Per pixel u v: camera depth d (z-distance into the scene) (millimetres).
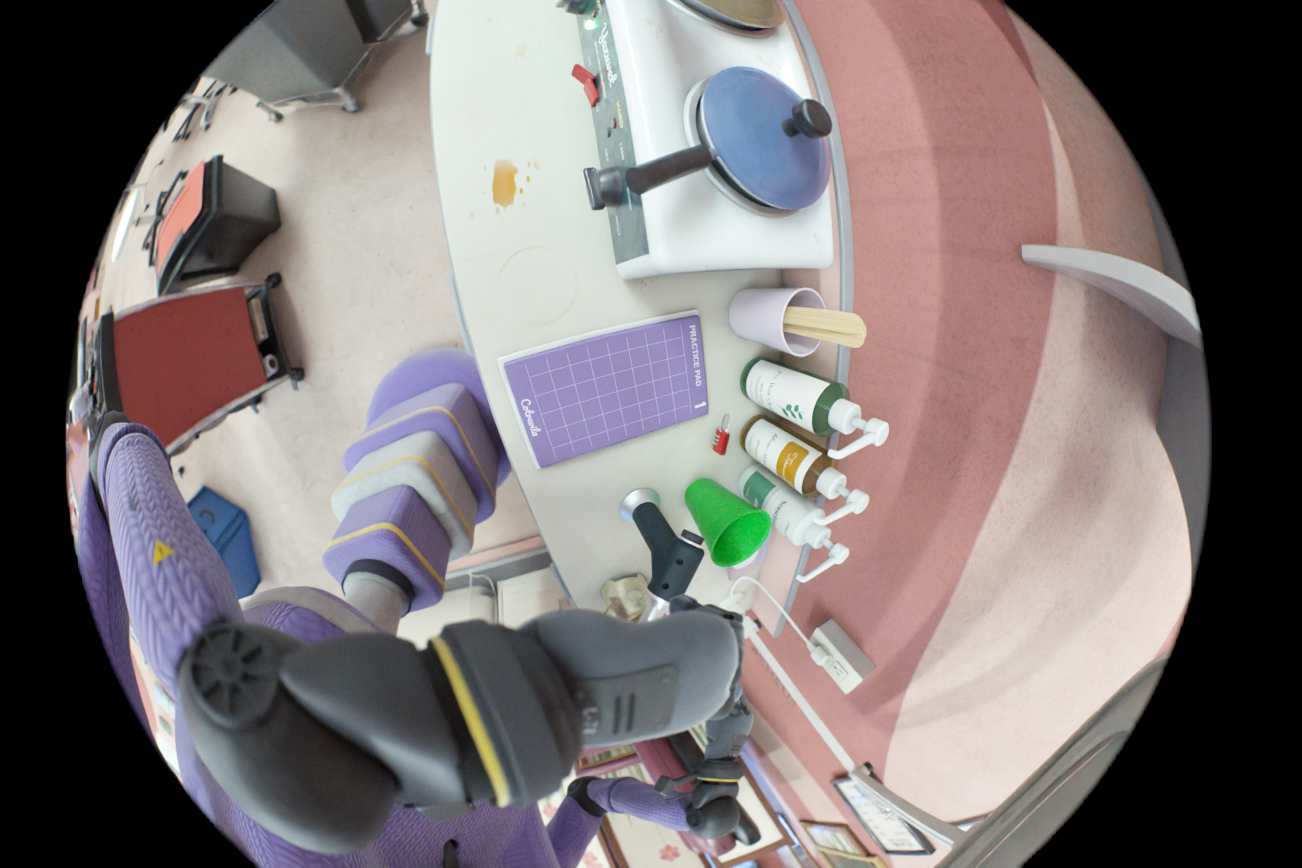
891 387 256
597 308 283
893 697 279
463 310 242
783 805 702
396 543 395
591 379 297
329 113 339
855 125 158
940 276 168
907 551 269
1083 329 57
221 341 335
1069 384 81
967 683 165
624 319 296
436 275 835
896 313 225
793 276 313
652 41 100
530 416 291
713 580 542
